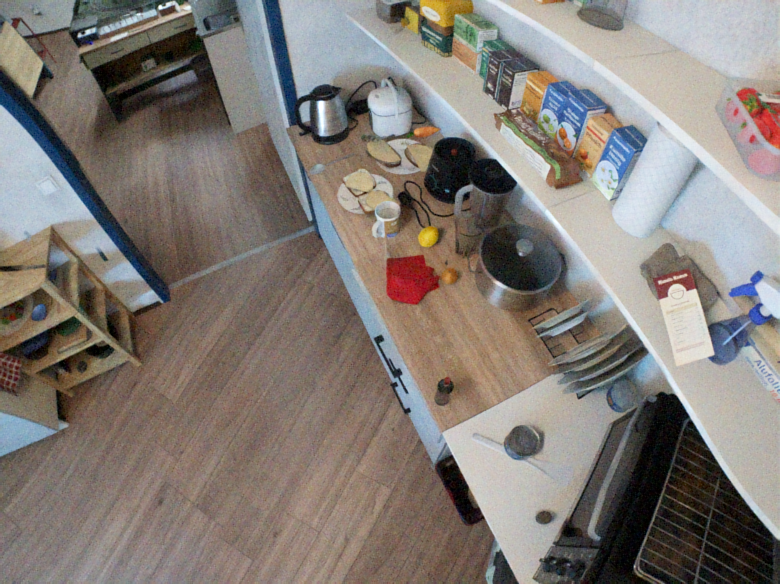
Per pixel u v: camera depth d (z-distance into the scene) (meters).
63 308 1.528
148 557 1.547
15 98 1.058
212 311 2.212
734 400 0.604
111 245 1.752
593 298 1.168
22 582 1.481
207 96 3.352
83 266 1.710
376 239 1.388
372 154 1.551
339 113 1.545
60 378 1.893
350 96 1.741
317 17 1.359
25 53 3.616
